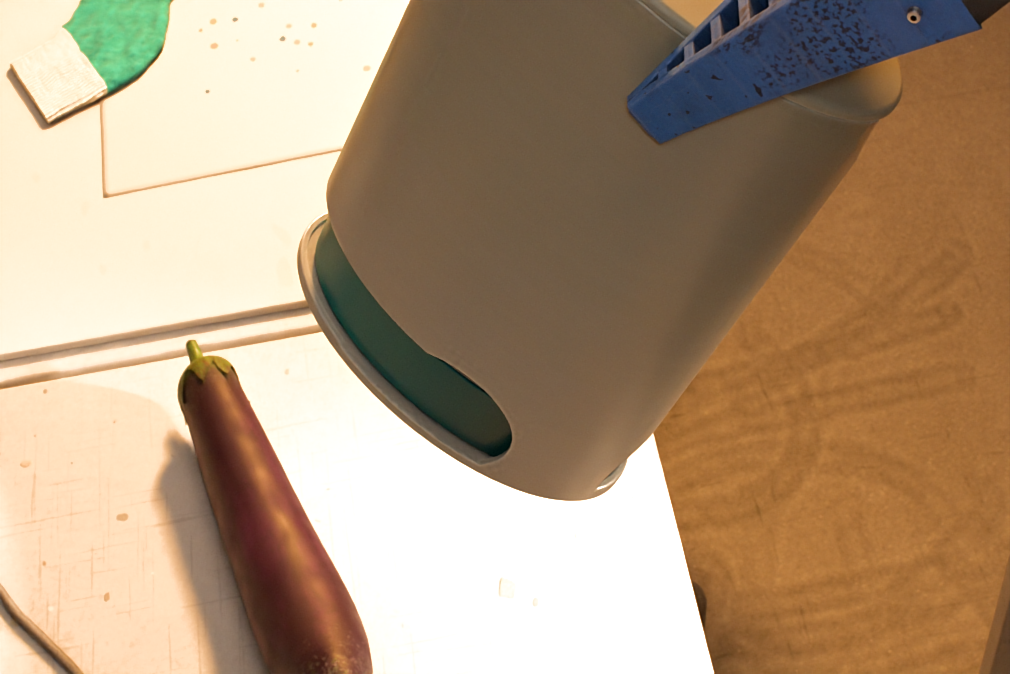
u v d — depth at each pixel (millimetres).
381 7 1069
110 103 1024
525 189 441
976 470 1909
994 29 2384
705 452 1942
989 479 1900
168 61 1046
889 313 2061
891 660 1762
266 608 754
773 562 1845
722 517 1885
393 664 780
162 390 889
